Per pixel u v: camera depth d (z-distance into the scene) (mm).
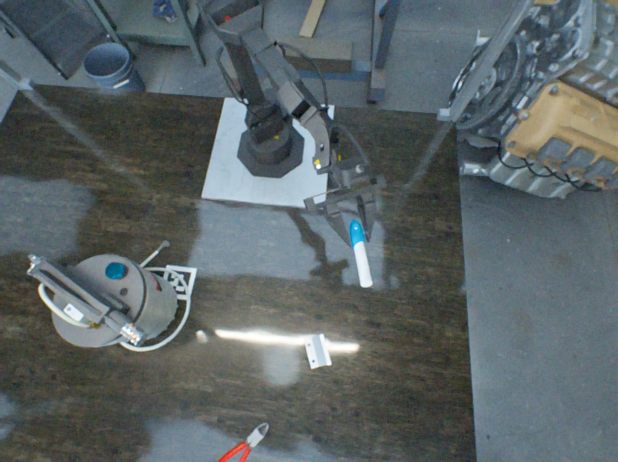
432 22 2247
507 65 1358
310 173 963
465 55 2138
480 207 1762
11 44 2237
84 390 784
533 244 1685
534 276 1628
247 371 793
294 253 895
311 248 899
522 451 1373
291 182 954
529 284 1614
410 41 2189
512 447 1378
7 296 866
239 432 749
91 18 2313
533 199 1773
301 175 961
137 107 1077
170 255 898
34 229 932
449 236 905
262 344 814
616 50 1118
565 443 1380
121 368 800
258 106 761
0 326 840
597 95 1219
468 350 802
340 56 1681
